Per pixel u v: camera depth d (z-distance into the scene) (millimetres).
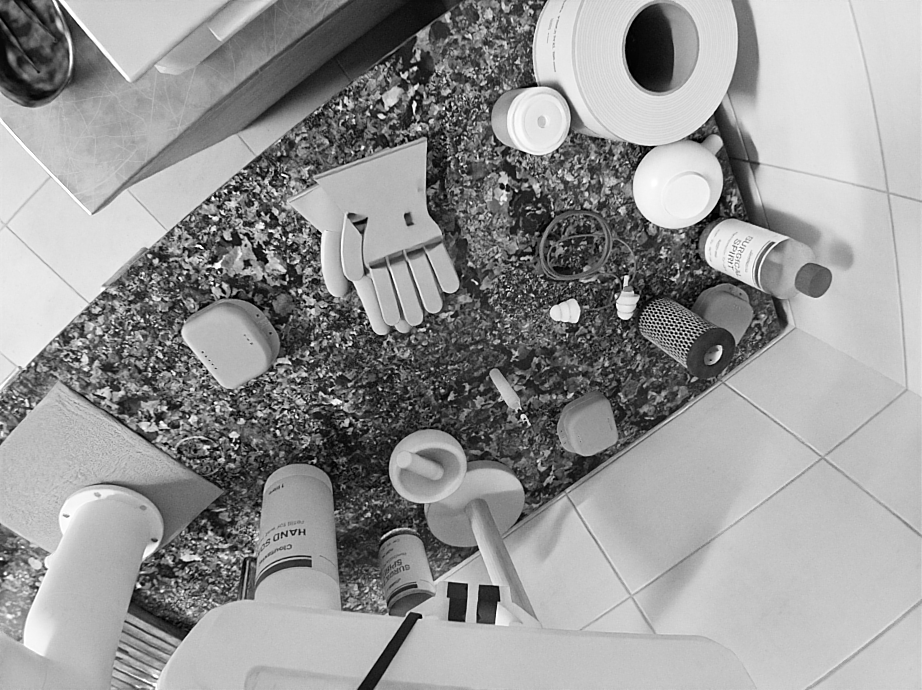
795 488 620
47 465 562
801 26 419
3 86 364
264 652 165
